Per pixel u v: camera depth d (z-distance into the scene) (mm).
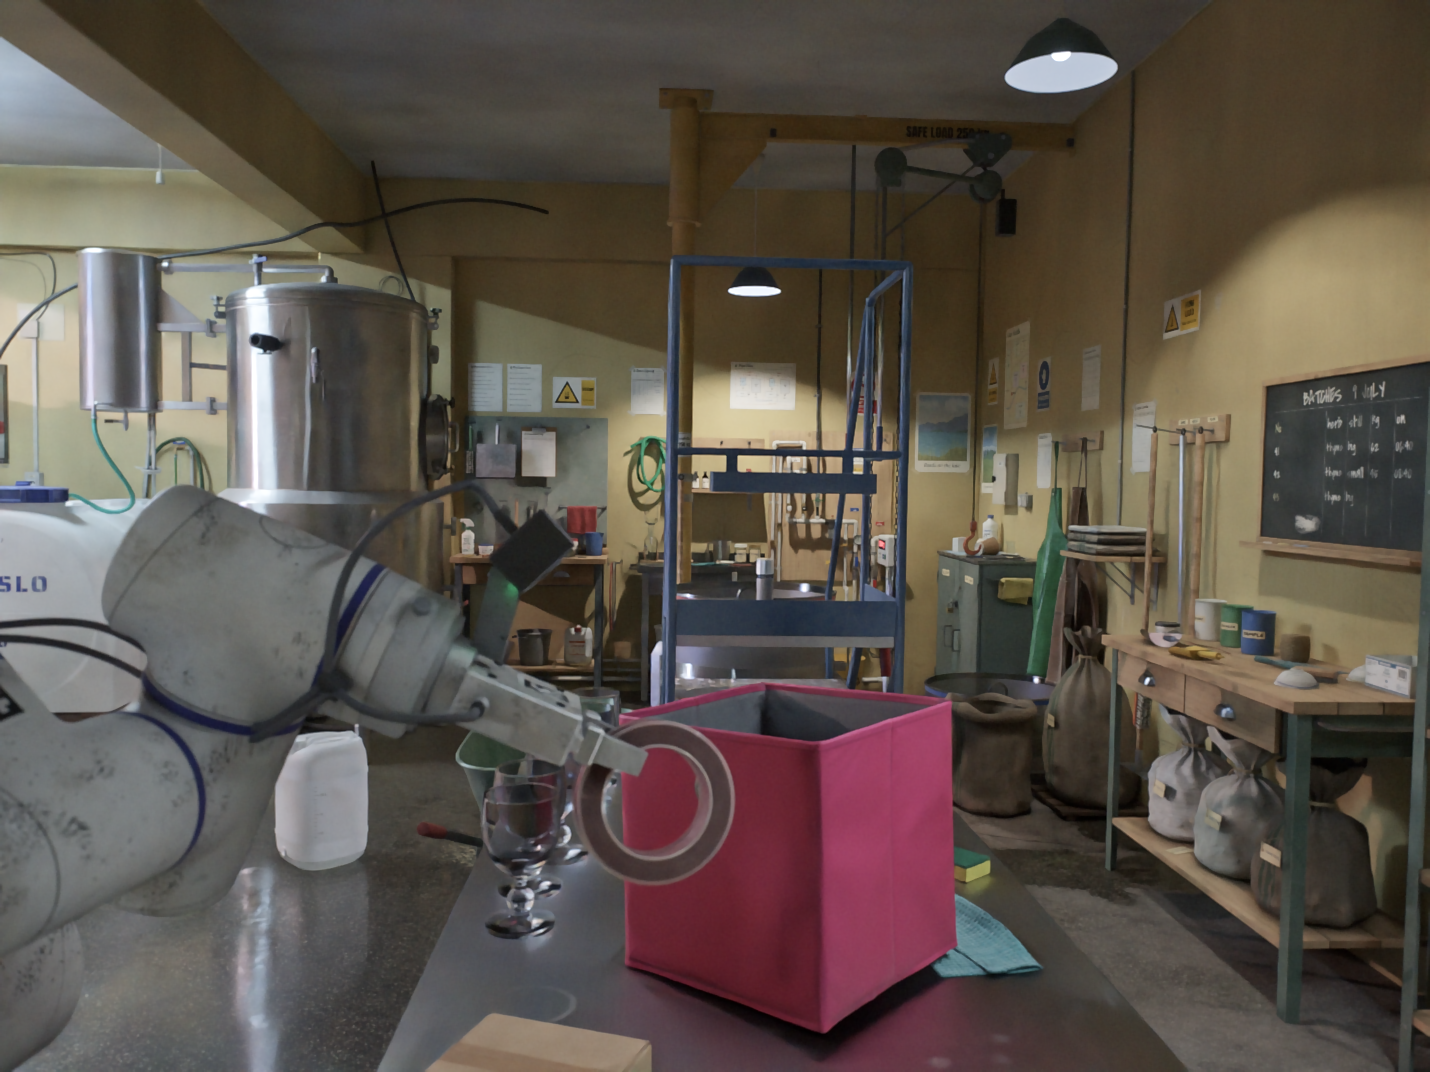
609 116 5619
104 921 3373
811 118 5368
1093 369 5269
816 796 1037
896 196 6988
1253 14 3886
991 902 1409
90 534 5090
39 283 6834
